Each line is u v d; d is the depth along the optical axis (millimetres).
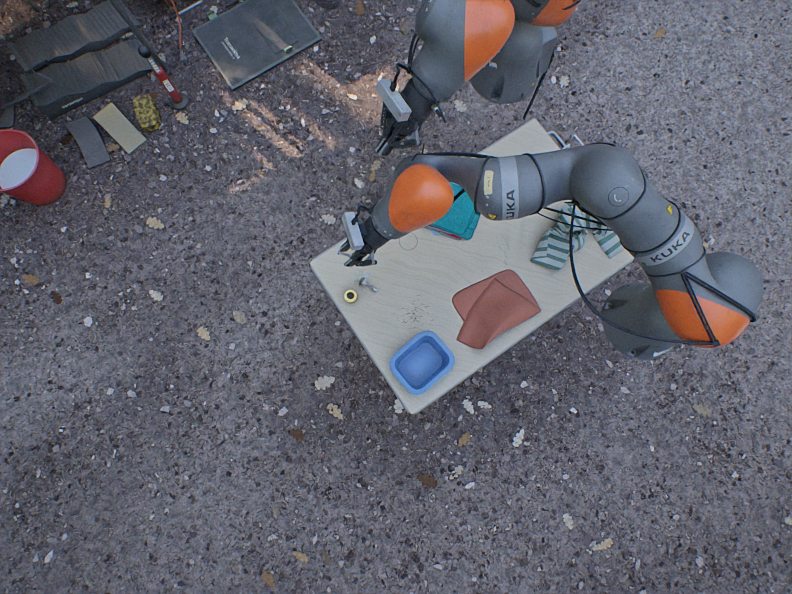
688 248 1059
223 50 2477
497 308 1507
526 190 1021
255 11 2524
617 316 1467
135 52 2452
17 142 2193
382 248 1569
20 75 2328
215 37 2491
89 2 2538
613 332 1490
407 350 1451
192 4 2528
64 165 2363
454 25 857
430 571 2028
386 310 1530
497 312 1495
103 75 2387
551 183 1051
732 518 2083
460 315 1528
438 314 1530
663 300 1147
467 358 1504
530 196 1026
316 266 1555
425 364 1495
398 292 1542
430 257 1566
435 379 1421
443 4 851
